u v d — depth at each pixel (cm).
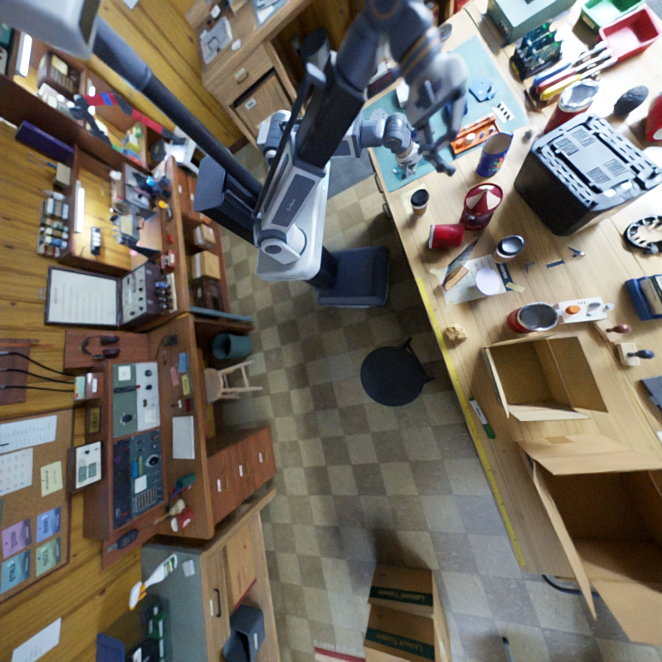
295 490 190.5
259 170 257.9
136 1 160.4
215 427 224.8
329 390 189.1
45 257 152.4
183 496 141.7
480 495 139.3
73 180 163.8
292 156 48.3
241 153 274.9
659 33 63.4
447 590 140.2
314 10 184.6
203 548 138.7
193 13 171.7
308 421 193.5
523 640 123.8
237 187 78.9
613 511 57.7
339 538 170.8
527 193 70.2
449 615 138.2
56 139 163.9
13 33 151.1
